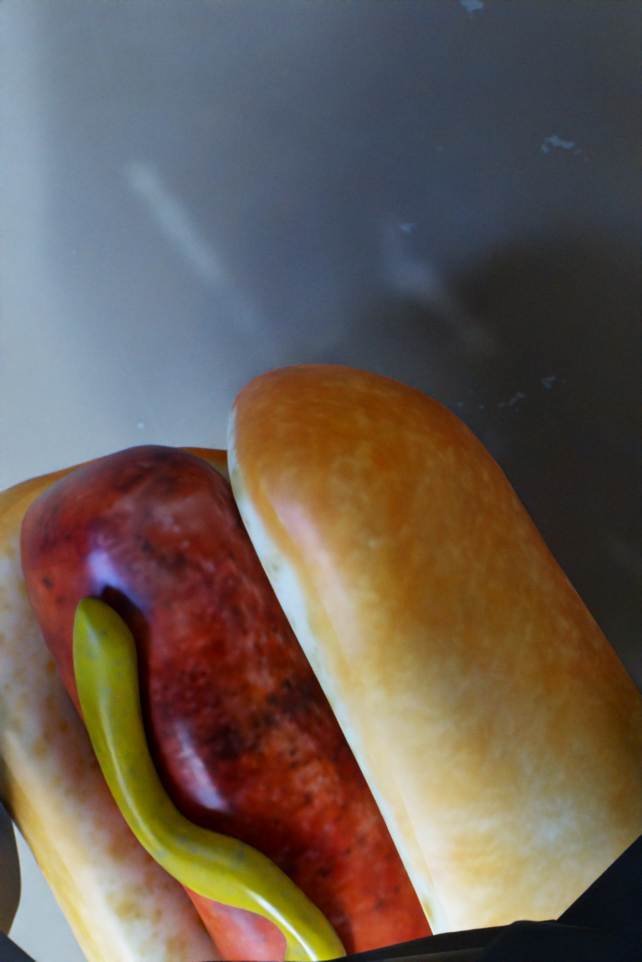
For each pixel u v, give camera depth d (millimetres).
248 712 169
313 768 173
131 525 163
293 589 162
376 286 220
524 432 238
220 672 167
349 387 168
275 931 176
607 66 201
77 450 233
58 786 176
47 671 176
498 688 169
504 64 200
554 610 178
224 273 216
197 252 214
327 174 208
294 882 173
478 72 201
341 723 167
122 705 163
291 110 202
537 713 173
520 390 233
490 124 205
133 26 192
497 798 168
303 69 198
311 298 220
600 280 222
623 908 119
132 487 164
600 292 224
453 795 166
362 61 198
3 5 188
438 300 222
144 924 181
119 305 218
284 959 175
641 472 245
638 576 258
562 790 174
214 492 167
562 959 108
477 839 168
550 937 110
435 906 170
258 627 169
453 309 223
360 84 200
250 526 161
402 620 162
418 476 165
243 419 164
